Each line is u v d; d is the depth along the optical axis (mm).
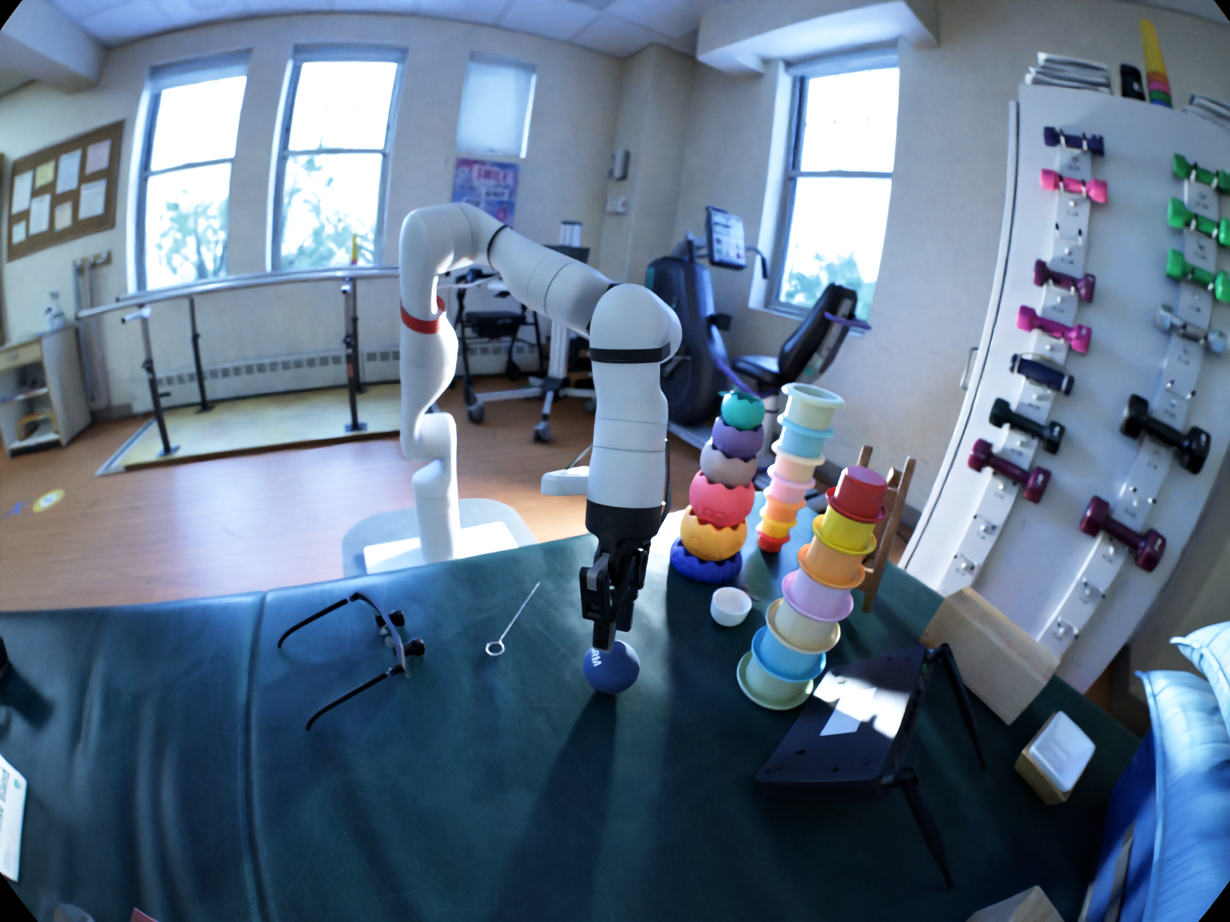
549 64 2479
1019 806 250
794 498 678
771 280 2636
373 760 316
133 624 326
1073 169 440
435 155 2457
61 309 1206
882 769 250
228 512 1315
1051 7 541
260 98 1608
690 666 494
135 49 773
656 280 2488
